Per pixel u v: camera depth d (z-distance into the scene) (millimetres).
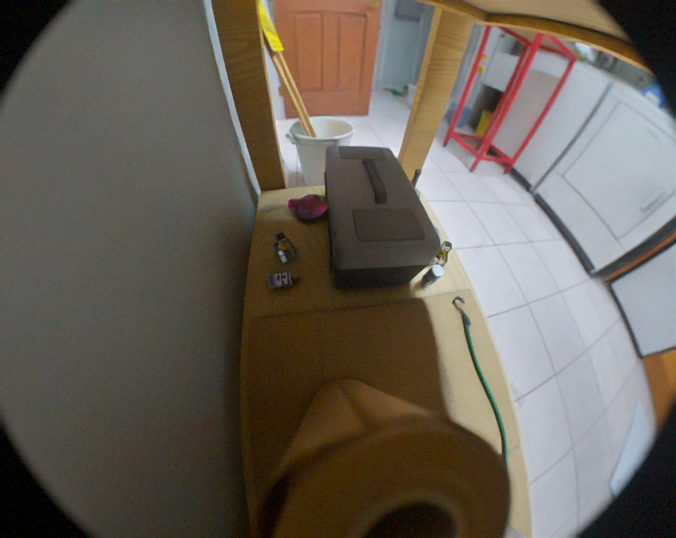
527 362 468
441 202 891
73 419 53
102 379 90
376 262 305
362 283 384
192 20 166
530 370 452
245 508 198
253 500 185
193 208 265
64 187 73
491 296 611
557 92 558
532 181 977
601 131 429
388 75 2239
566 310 563
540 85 674
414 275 367
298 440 76
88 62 57
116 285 125
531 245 764
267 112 387
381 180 340
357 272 331
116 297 123
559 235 827
